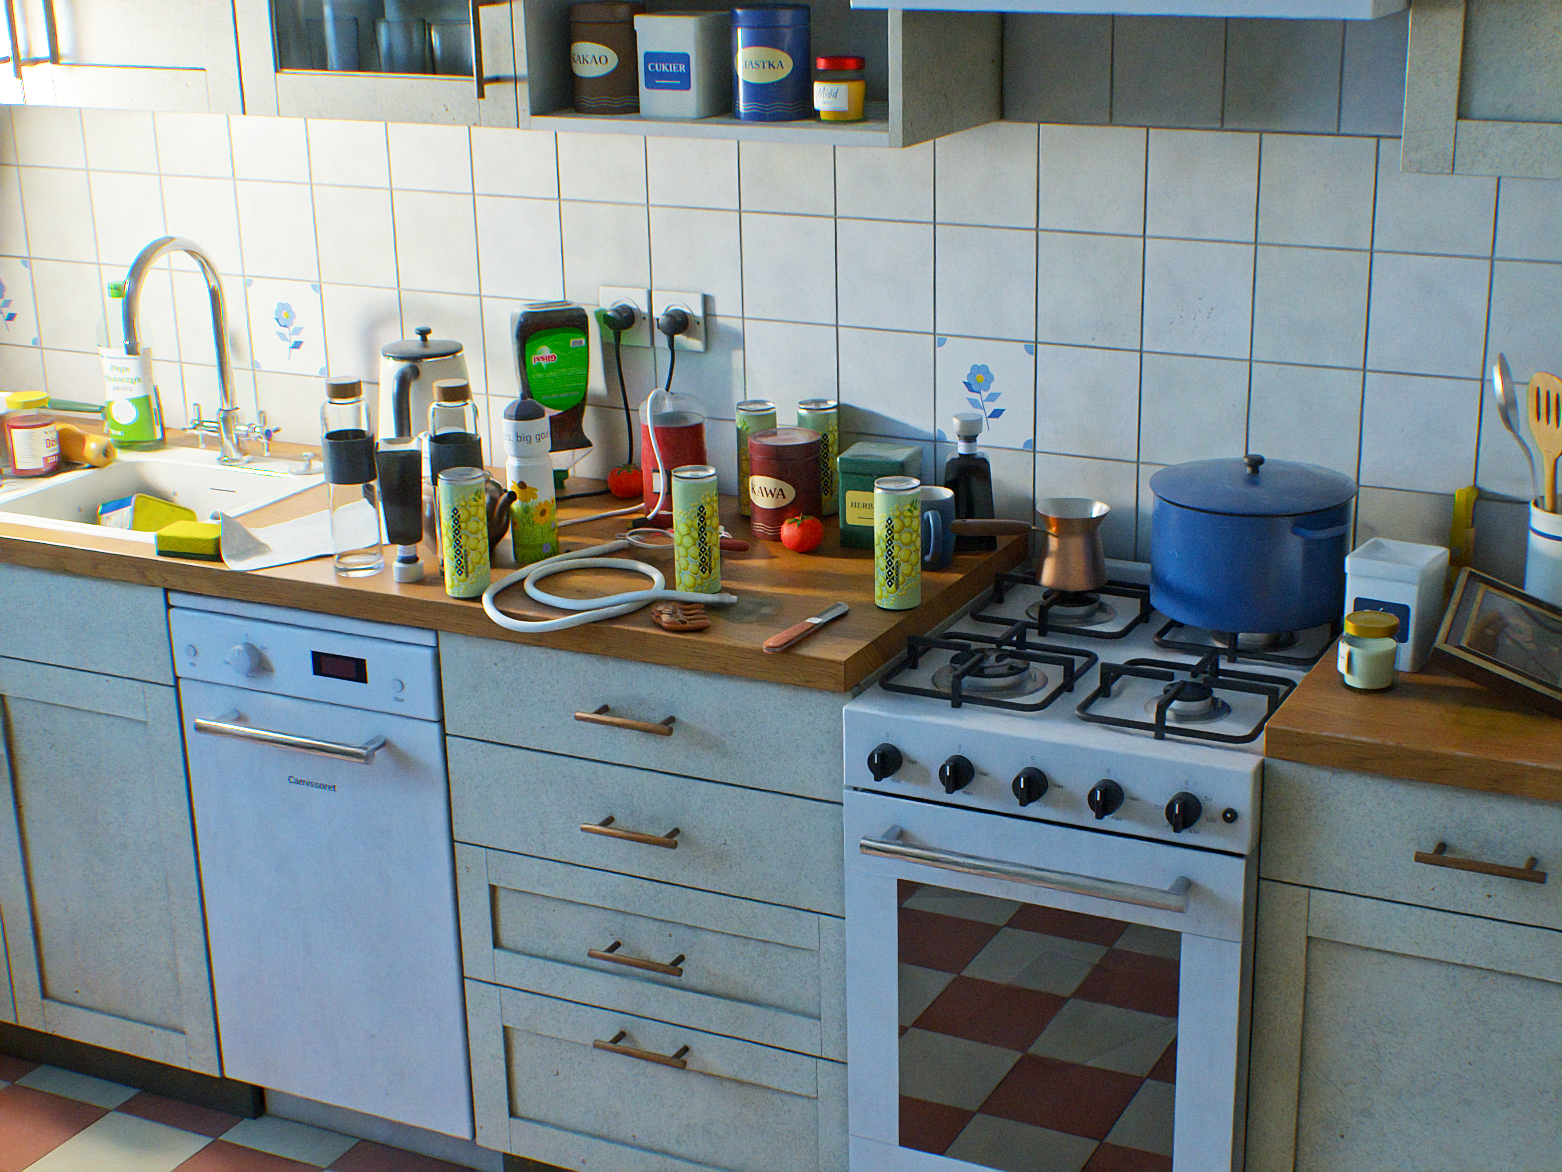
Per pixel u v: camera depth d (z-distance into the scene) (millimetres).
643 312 3384
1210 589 2825
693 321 3351
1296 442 3032
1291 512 2772
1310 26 2861
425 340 3377
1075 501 3047
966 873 2722
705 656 2813
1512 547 2952
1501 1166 2595
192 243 3460
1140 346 3083
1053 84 3024
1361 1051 2626
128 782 3340
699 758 2885
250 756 3208
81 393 3912
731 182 3268
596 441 3498
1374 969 2588
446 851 3108
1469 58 2498
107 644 3262
